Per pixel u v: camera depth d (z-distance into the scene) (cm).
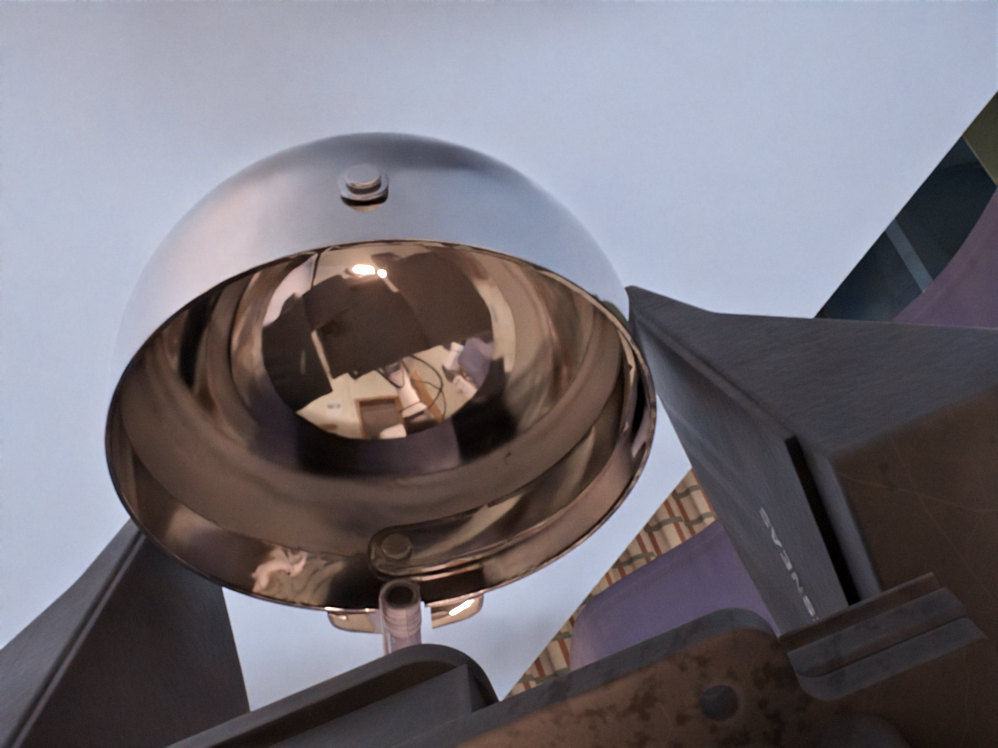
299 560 17.8
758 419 12.0
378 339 18.9
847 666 9.2
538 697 9.0
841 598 11.9
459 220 14.0
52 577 38.4
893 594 9.8
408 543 18.0
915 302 42.6
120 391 14.5
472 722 9.0
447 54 27.0
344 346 18.9
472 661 10.4
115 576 15.2
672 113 30.9
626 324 14.8
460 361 18.9
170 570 16.5
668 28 28.6
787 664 8.9
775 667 8.9
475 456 18.7
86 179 26.4
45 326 29.6
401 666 10.1
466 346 18.9
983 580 10.8
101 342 30.7
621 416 16.7
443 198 14.2
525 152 30.3
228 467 17.9
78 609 14.5
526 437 18.4
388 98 27.4
